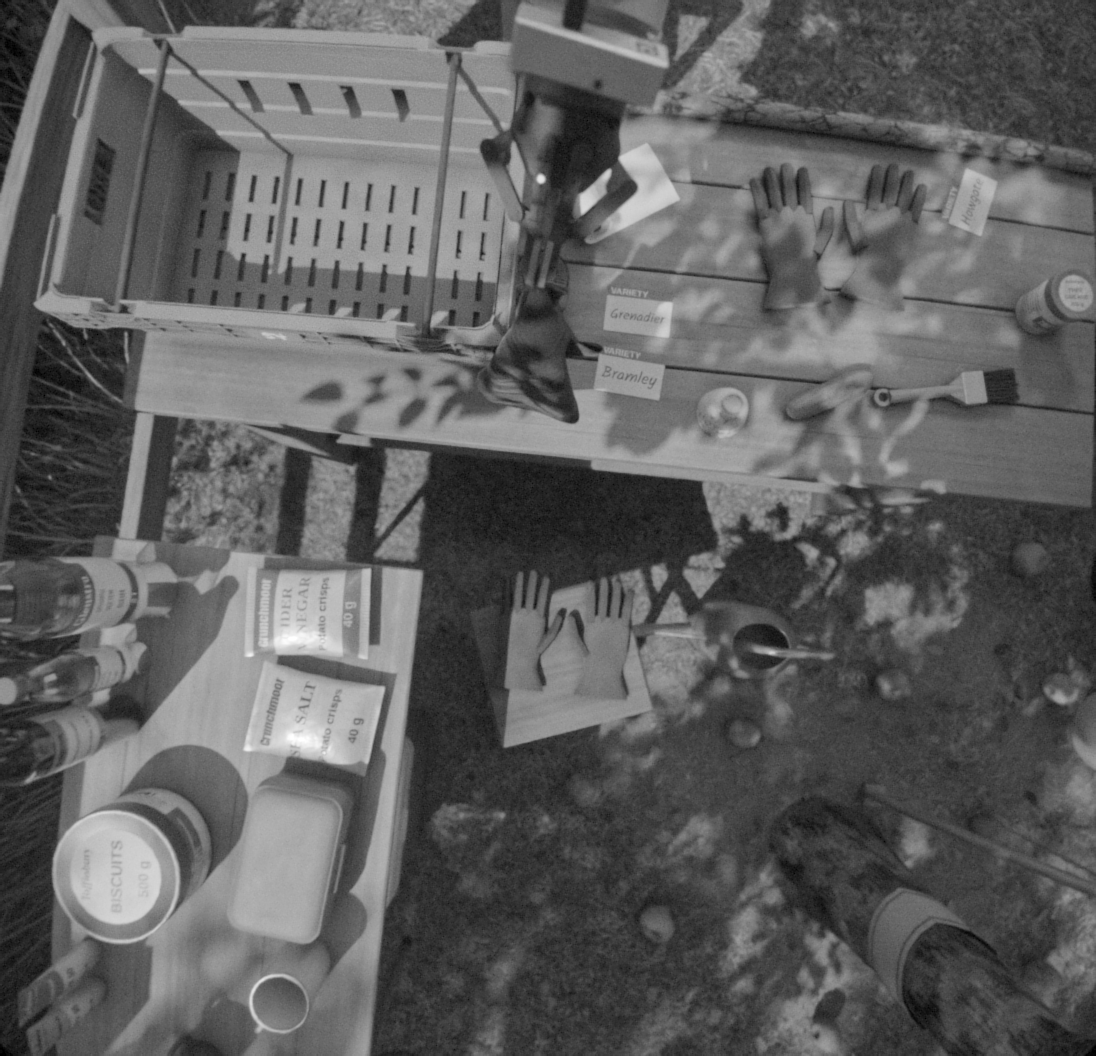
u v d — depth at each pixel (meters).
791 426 0.879
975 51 1.671
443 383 0.882
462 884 1.531
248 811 0.772
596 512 1.584
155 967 0.822
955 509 1.602
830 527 1.584
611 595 1.130
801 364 0.886
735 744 1.483
